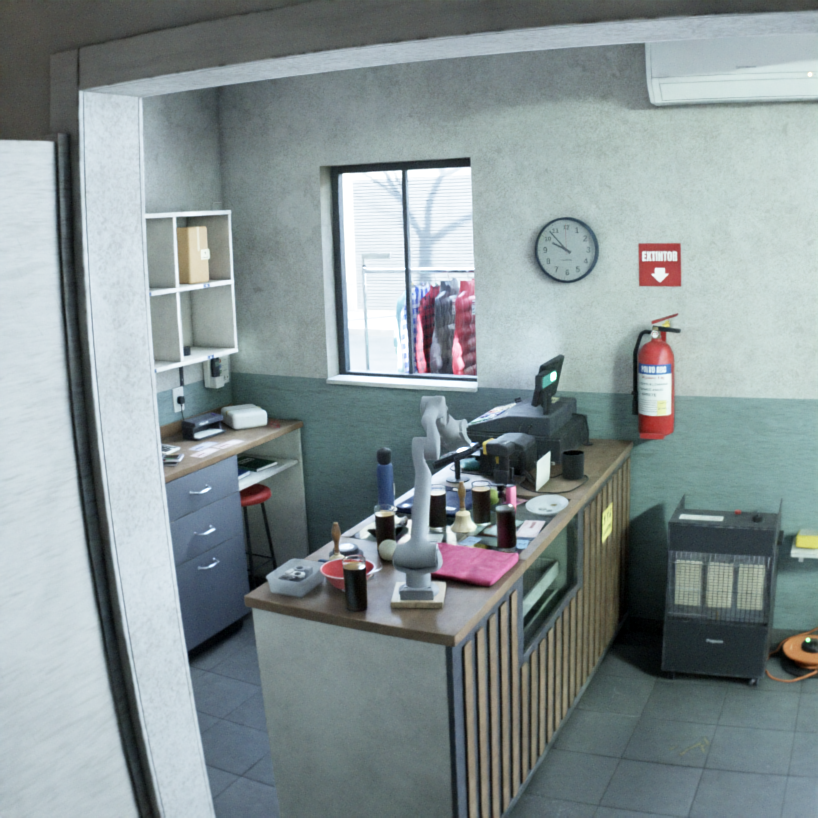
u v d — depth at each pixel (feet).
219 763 9.605
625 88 12.366
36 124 3.569
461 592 7.775
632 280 12.577
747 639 10.807
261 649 7.729
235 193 15.070
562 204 12.879
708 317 12.198
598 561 11.089
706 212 12.085
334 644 7.399
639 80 12.277
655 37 2.823
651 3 2.518
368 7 2.872
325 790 7.639
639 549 12.853
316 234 14.507
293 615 7.518
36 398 3.304
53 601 3.318
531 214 13.073
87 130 3.470
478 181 13.347
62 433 3.427
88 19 3.407
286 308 14.857
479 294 13.498
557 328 13.070
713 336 12.192
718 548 10.884
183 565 11.954
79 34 3.433
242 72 3.283
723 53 11.192
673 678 11.329
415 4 2.807
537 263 13.103
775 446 11.960
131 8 3.311
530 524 9.474
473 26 2.738
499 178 13.215
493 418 12.065
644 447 12.706
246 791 9.056
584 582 10.511
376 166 14.366
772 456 11.987
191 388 14.464
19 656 3.118
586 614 10.641
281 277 14.843
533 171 13.003
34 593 3.228
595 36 2.809
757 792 8.590
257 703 11.094
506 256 13.279
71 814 3.250
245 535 15.515
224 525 12.853
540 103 12.869
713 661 11.006
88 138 3.477
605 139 12.547
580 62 12.581
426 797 7.203
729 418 12.190
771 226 11.750
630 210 12.501
